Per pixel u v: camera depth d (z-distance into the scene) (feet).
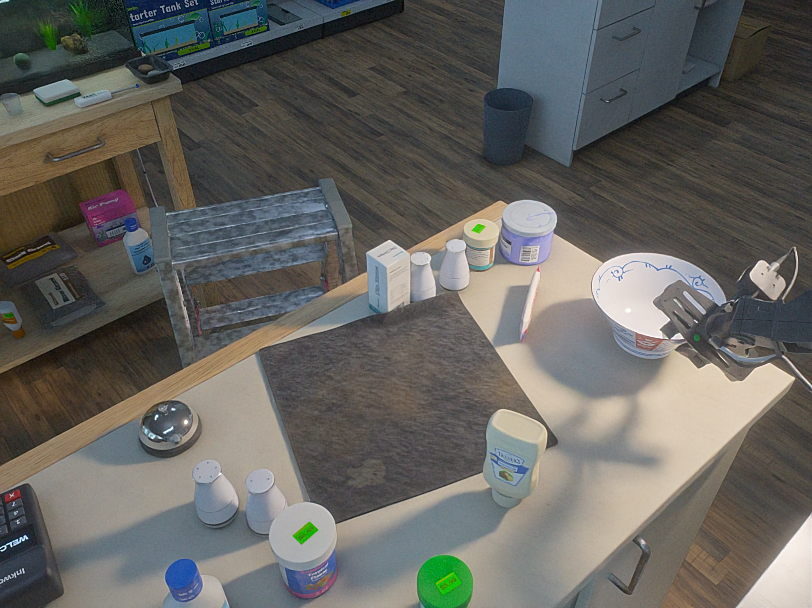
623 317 3.883
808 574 3.233
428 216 9.684
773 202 9.888
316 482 3.203
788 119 11.523
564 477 3.237
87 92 6.188
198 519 3.090
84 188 8.374
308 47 13.565
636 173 10.429
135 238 7.509
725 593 5.916
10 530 2.916
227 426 3.447
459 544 3.002
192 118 11.610
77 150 6.208
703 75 11.876
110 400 7.383
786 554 3.300
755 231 9.420
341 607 2.812
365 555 2.967
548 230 4.162
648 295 3.937
